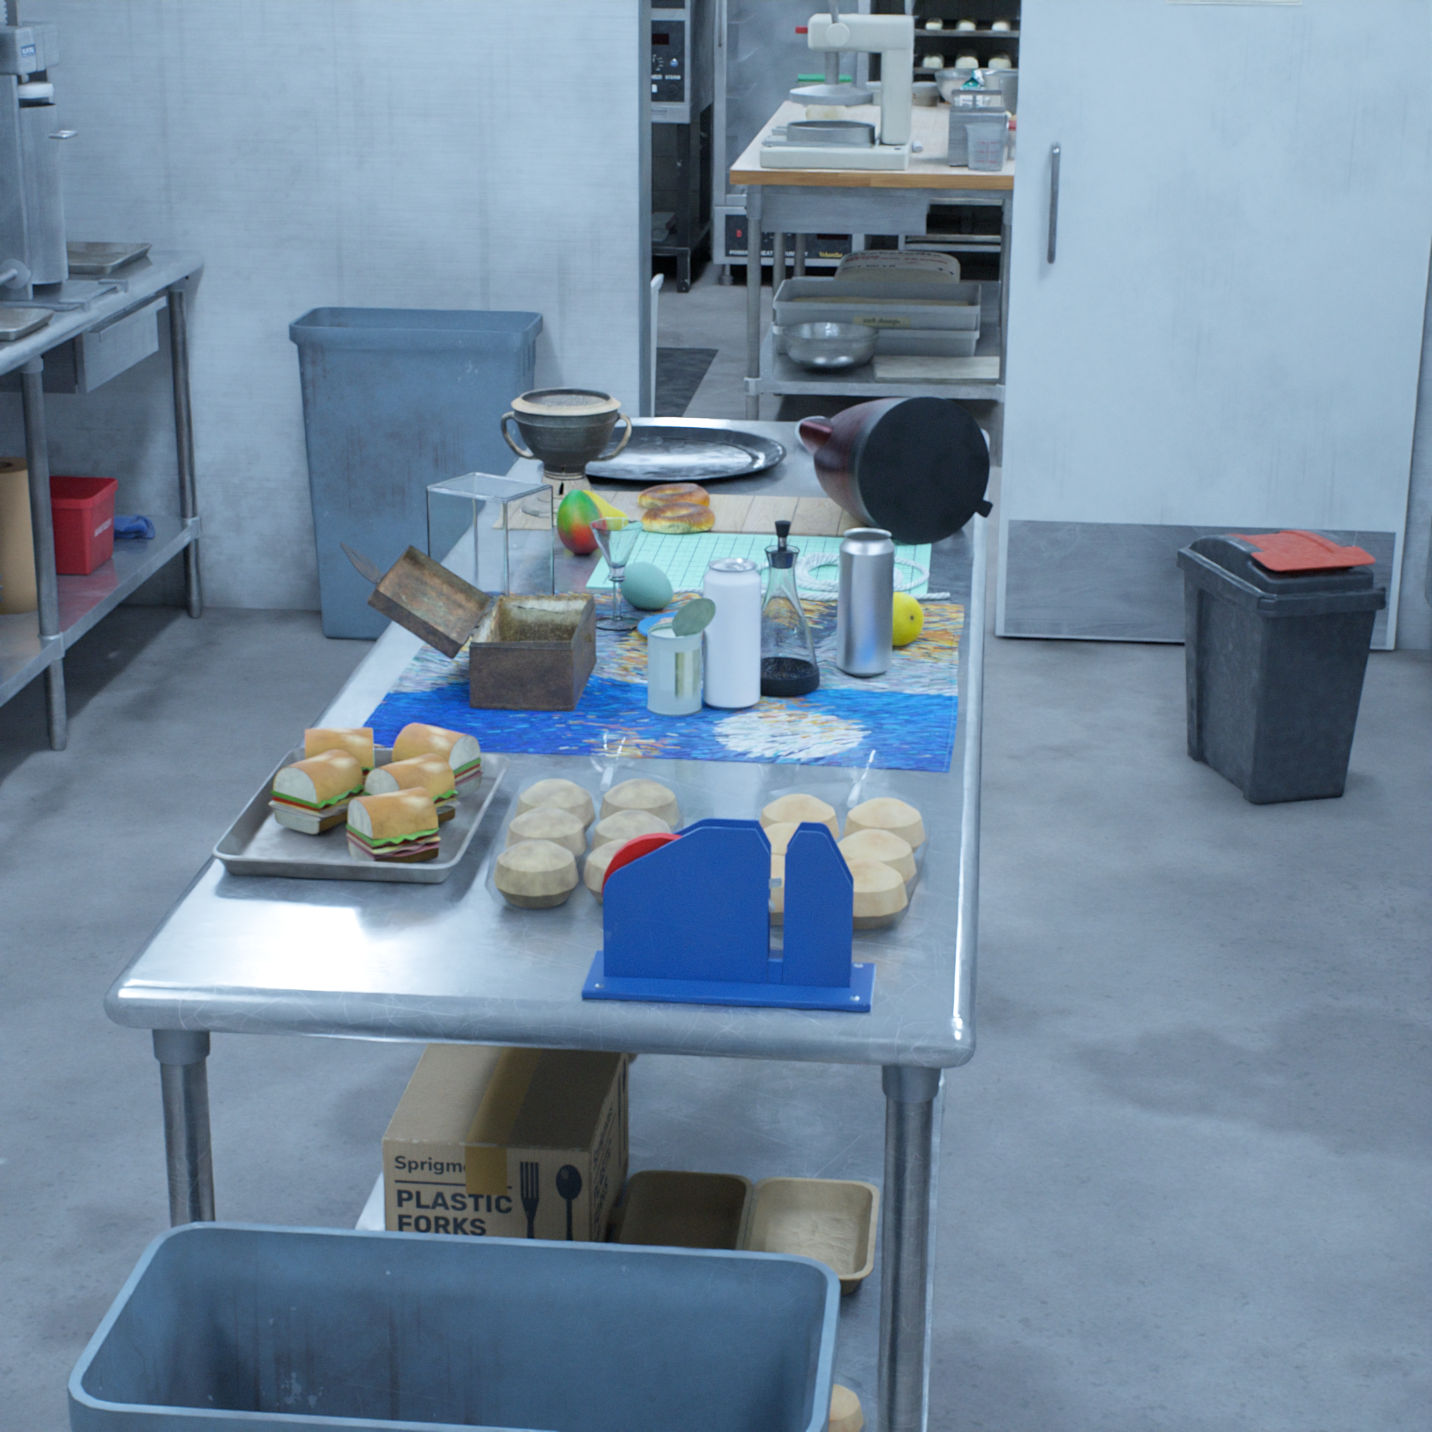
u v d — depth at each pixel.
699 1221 3.243
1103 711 5.955
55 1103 4.089
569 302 6.362
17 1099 4.101
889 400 3.783
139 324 6.022
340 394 6.202
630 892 2.310
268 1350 2.210
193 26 6.243
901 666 3.236
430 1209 3.059
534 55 6.187
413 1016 2.307
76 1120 4.036
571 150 6.248
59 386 5.684
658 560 3.690
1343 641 5.285
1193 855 5.120
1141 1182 3.877
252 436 6.543
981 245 11.371
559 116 6.226
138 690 6.043
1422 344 6.197
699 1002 2.302
